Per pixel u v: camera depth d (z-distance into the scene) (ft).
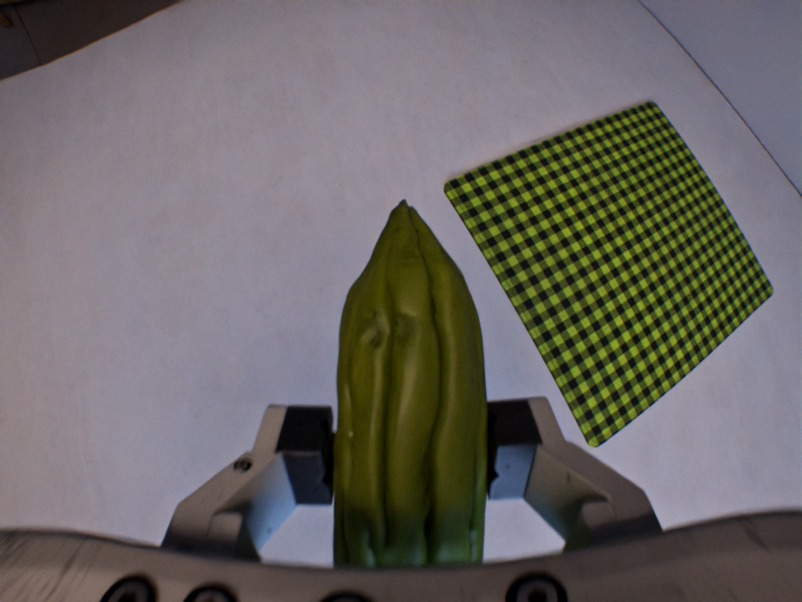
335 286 1.437
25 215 1.452
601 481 0.235
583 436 1.358
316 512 1.274
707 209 1.572
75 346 1.345
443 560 0.264
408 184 1.530
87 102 1.588
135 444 1.285
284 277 1.437
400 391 0.260
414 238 0.291
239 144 1.545
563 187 1.545
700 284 1.489
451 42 1.704
